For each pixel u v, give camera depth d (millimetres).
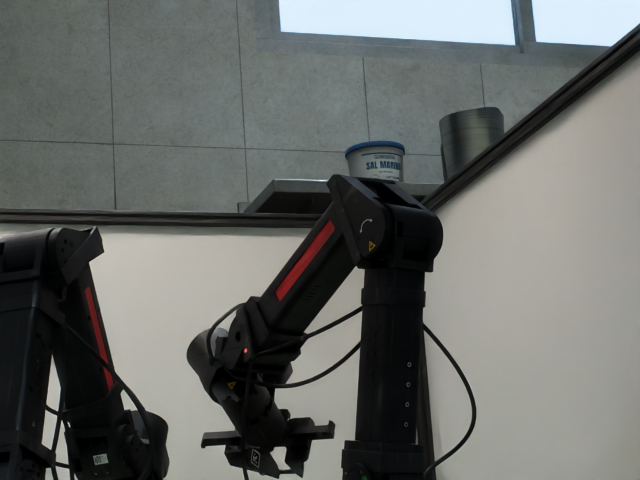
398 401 1698
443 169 3603
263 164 3529
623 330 2062
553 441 2252
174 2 3567
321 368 2685
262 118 3558
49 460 1622
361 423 1710
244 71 3575
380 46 3741
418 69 3709
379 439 1686
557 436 2240
